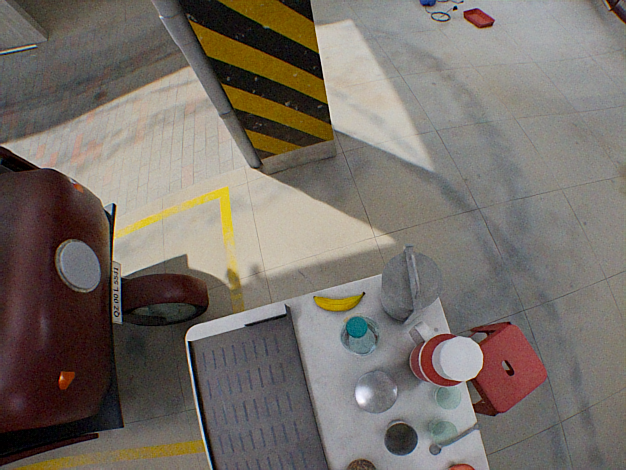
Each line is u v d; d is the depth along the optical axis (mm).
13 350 561
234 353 725
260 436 672
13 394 567
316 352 716
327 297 747
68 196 768
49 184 728
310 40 957
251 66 1001
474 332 1308
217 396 702
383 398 586
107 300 920
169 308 1277
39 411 622
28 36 2467
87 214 841
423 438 651
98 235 880
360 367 701
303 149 1593
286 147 1540
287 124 1380
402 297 564
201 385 711
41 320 610
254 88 1114
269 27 857
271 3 773
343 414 677
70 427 966
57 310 655
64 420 722
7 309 573
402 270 576
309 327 732
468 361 430
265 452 662
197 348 734
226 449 668
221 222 1665
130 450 1375
